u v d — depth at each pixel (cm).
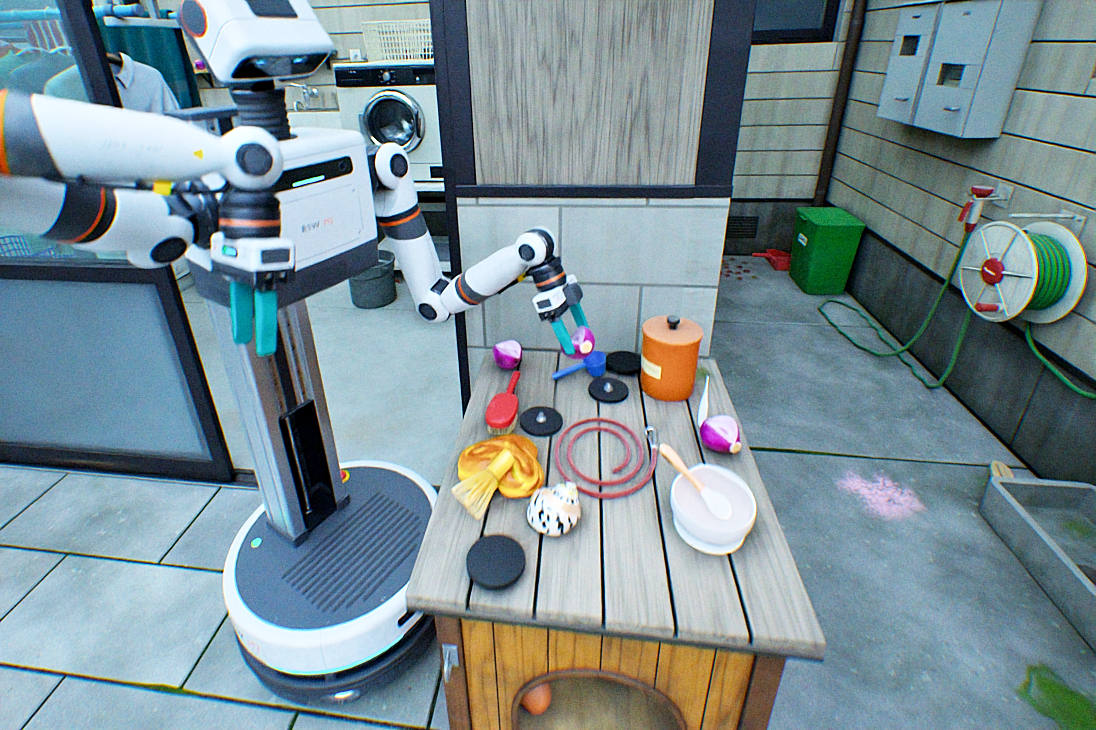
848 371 231.0
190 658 130.7
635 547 82.4
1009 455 182.7
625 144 118.4
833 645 128.1
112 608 143.3
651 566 79.4
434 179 312.4
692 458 99.4
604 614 75.2
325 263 94.6
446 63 117.2
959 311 212.6
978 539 153.2
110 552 159.6
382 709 119.1
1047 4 175.3
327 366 249.2
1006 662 123.4
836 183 319.2
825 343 252.4
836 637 129.8
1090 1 160.3
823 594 139.9
